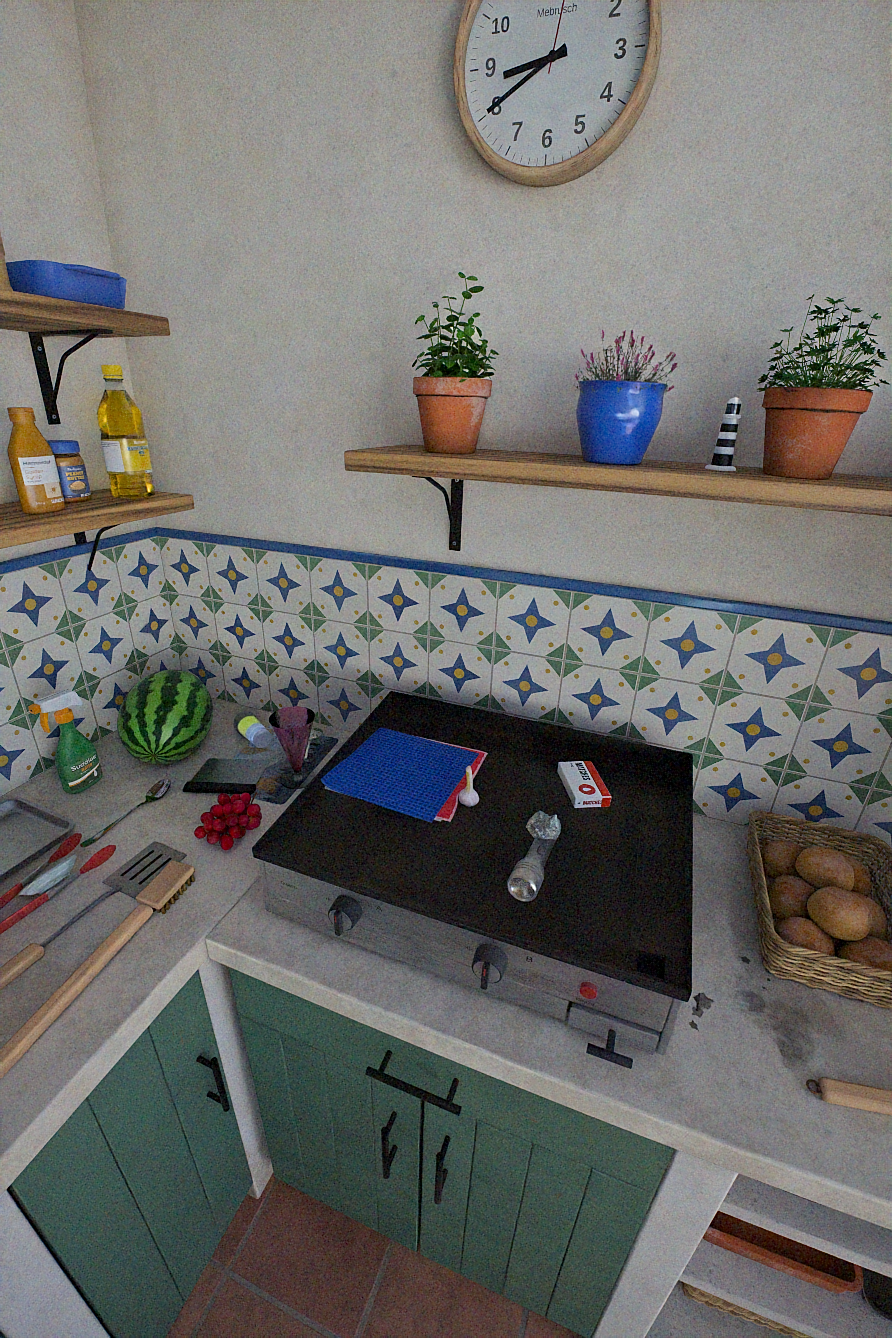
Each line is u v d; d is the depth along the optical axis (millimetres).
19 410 921
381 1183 1058
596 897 799
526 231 908
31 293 923
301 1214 1262
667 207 832
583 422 832
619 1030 719
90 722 1343
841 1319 850
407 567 1206
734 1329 1037
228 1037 1048
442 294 990
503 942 740
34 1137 639
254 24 924
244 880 990
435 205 939
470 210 924
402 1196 1049
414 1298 1140
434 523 1164
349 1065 922
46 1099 660
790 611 972
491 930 733
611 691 1154
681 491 767
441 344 891
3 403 1048
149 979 811
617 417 794
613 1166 775
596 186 852
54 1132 665
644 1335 953
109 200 1140
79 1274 772
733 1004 804
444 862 852
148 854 1030
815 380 704
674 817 963
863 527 901
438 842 891
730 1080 709
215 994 985
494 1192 920
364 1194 1106
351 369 1100
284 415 1189
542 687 1207
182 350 1215
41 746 1235
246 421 1227
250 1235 1224
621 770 1086
